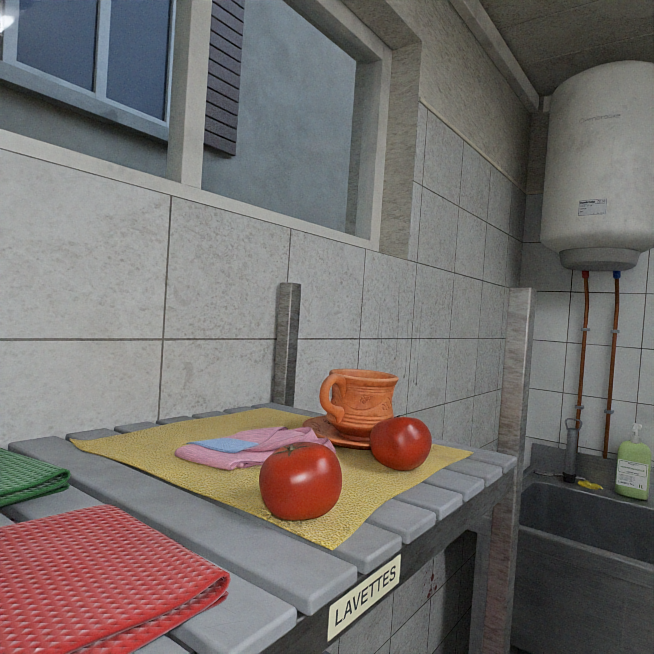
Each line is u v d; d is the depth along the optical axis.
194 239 0.708
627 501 1.659
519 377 0.606
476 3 1.386
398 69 1.263
